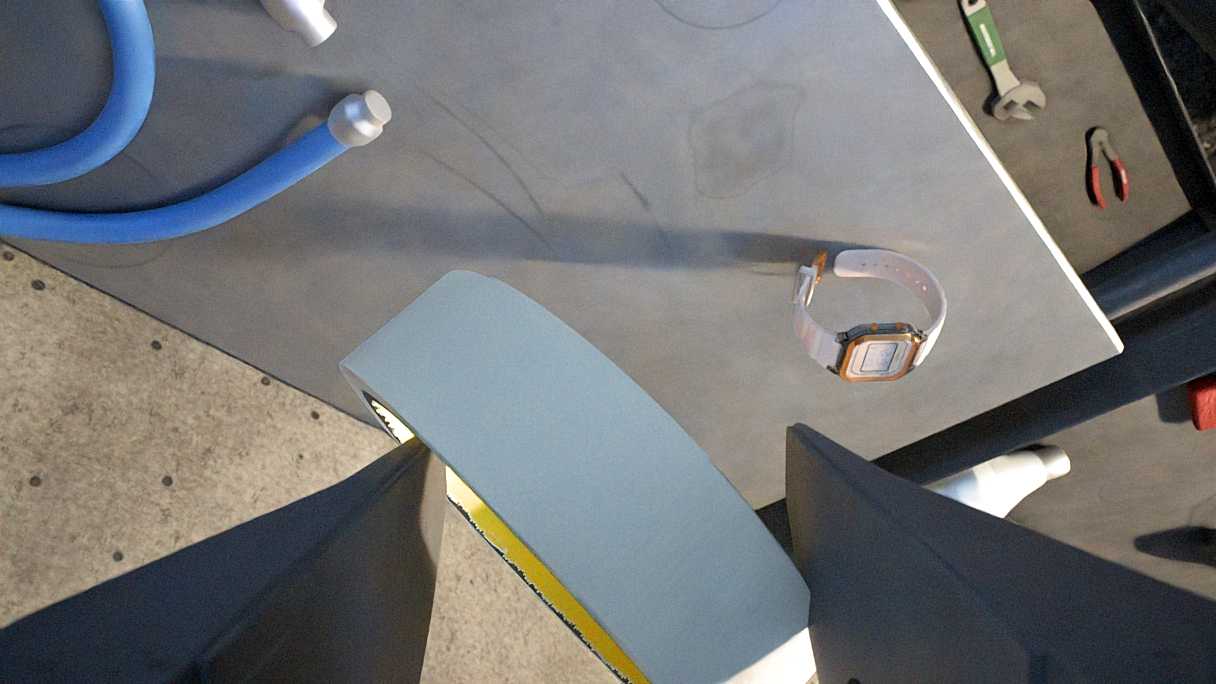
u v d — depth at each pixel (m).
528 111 0.359
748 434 0.548
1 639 0.063
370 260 0.421
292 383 0.494
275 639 0.071
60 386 0.397
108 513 0.386
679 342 0.476
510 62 0.341
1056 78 1.182
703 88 0.353
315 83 0.346
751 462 0.574
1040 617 0.064
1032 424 0.607
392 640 0.102
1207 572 0.920
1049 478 0.697
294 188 0.386
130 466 0.404
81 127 0.358
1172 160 1.297
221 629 0.065
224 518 0.428
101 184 0.381
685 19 0.329
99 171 0.375
